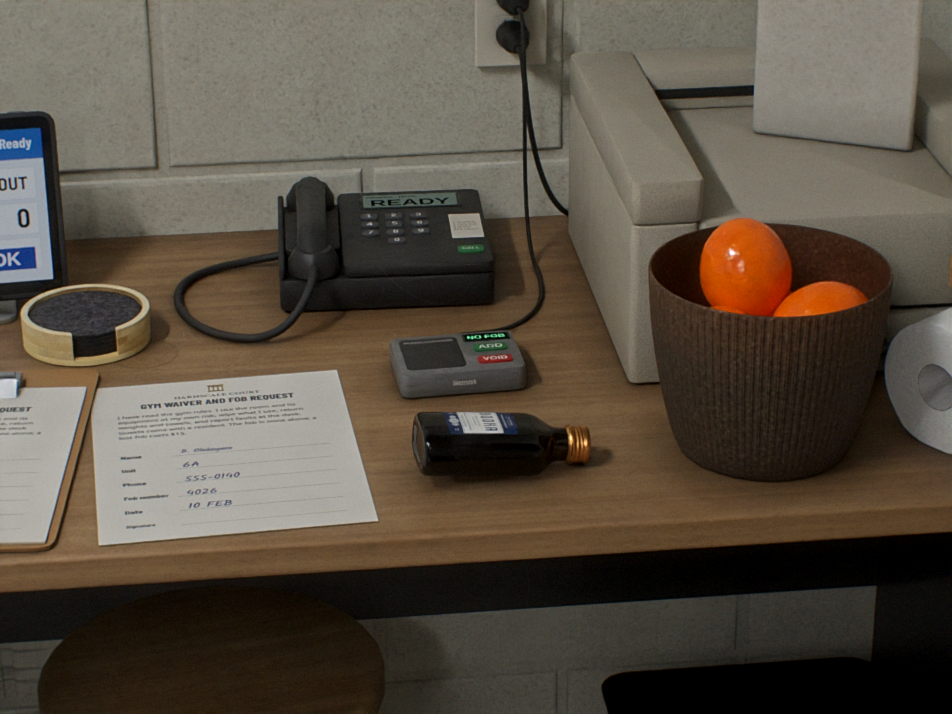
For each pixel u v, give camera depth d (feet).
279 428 6.648
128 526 6.147
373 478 6.379
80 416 6.698
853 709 8.341
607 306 7.165
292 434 6.614
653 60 7.575
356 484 6.345
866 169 7.054
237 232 7.957
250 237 7.917
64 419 6.666
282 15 7.699
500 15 7.747
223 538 6.092
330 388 6.872
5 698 8.652
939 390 6.530
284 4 7.685
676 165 6.724
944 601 7.995
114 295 7.271
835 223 6.728
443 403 6.784
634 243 6.691
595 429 6.629
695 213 6.667
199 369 7.000
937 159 7.101
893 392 6.566
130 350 7.073
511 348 6.927
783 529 6.209
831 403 6.212
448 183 8.004
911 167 7.066
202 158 7.870
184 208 7.934
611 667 8.886
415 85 7.849
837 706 8.349
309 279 7.204
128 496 6.296
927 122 7.173
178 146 7.844
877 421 6.660
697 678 8.246
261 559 6.072
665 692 8.252
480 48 7.786
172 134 7.824
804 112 7.241
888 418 6.676
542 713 8.927
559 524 6.144
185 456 6.500
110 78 7.719
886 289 6.196
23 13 7.599
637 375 6.857
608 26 7.836
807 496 6.269
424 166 7.979
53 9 7.604
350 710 7.090
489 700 8.877
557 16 7.805
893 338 6.871
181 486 6.344
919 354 6.453
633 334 6.806
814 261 6.607
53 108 7.739
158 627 7.521
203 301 7.446
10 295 7.343
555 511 6.207
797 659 8.954
